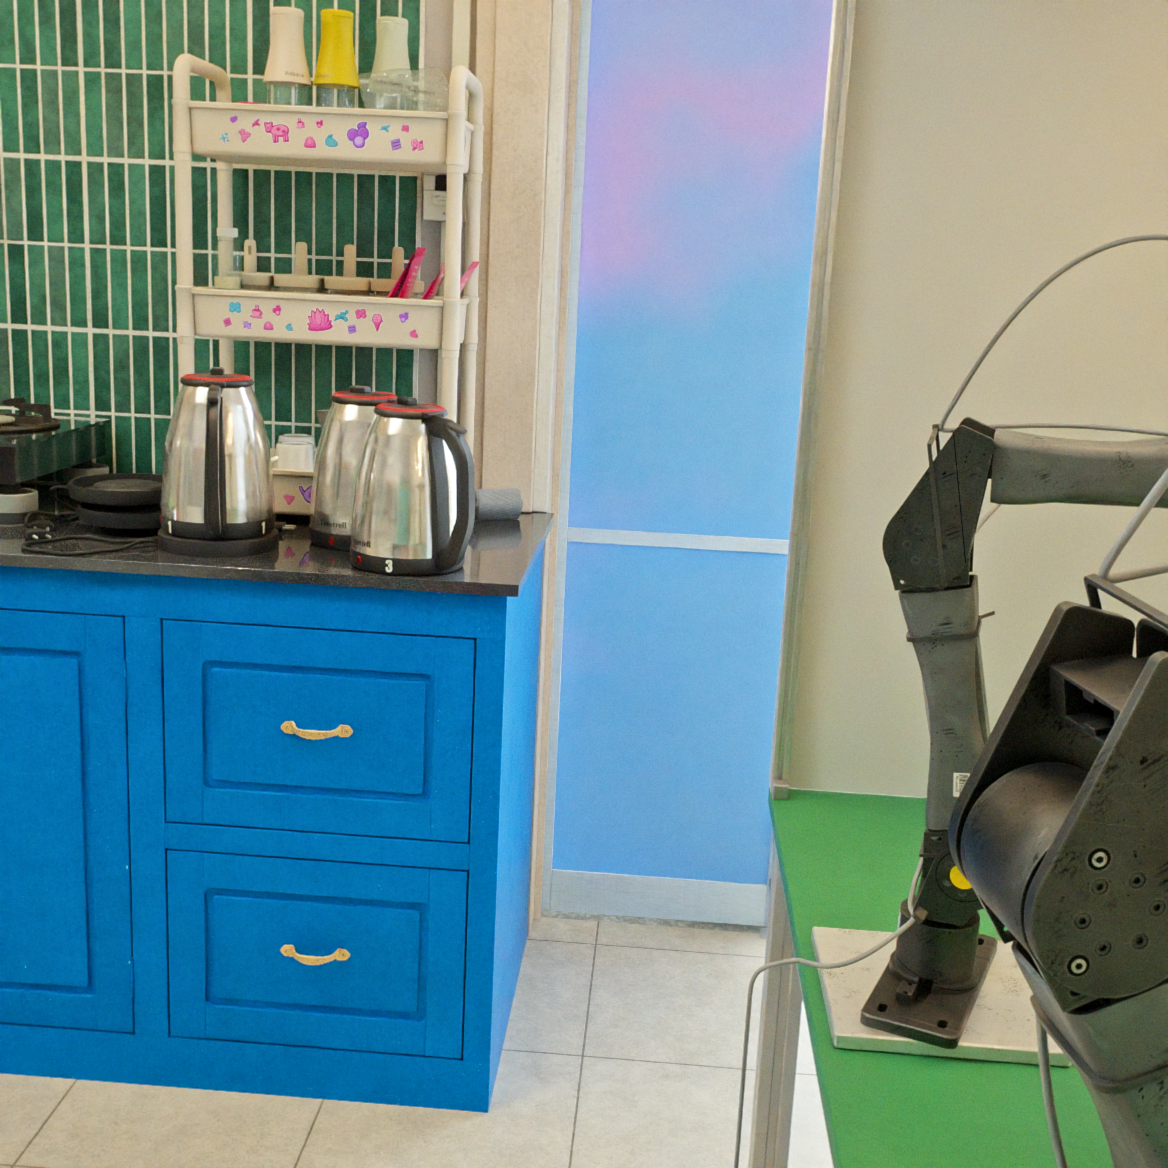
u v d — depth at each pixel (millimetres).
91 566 2031
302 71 2274
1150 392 1494
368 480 2006
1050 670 537
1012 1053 1069
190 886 2152
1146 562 1534
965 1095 1027
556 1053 2374
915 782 1607
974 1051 1071
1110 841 479
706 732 2765
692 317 2591
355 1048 2194
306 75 2282
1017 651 1566
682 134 2522
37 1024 2224
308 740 2088
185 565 2021
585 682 2760
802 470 1518
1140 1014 503
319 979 2174
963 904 1097
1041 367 1496
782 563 2680
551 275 2479
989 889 518
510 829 2283
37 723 2113
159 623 2062
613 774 2798
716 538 2675
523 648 2317
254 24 2425
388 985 2167
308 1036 2195
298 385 2558
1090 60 1427
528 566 2123
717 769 2780
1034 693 539
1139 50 1422
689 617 2716
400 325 2251
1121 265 1468
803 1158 2126
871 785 1611
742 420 2626
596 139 2534
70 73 2466
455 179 2190
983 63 1434
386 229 2486
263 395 2567
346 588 2030
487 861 2108
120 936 2180
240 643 2061
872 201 1471
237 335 2276
